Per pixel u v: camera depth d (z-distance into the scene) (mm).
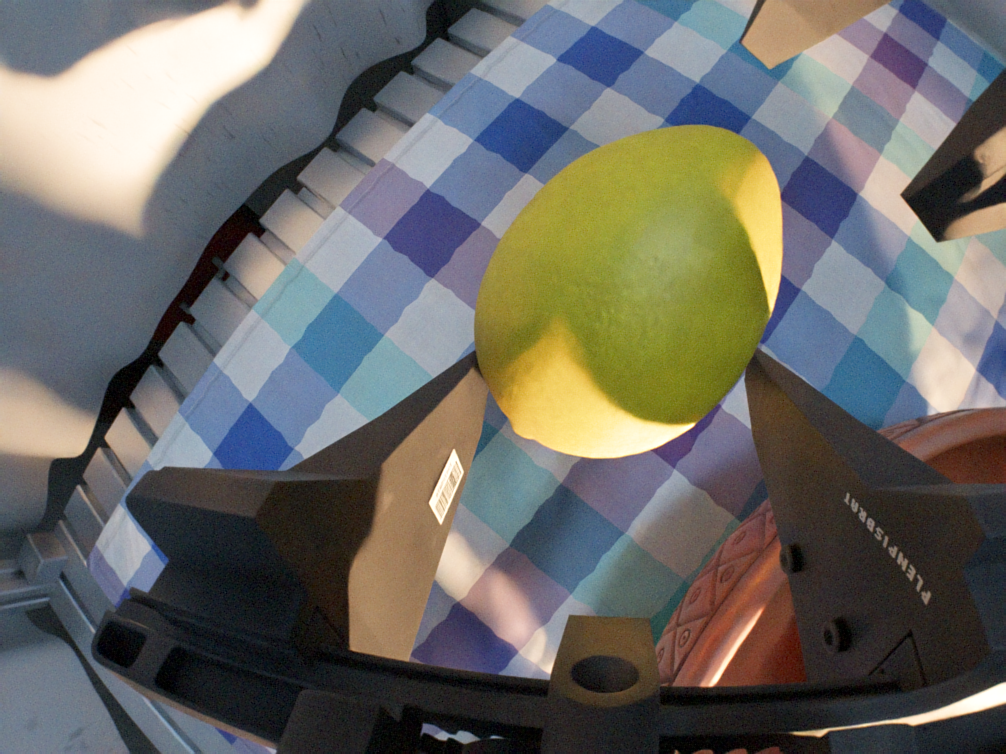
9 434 226
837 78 281
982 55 274
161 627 69
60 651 258
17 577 253
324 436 274
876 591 61
